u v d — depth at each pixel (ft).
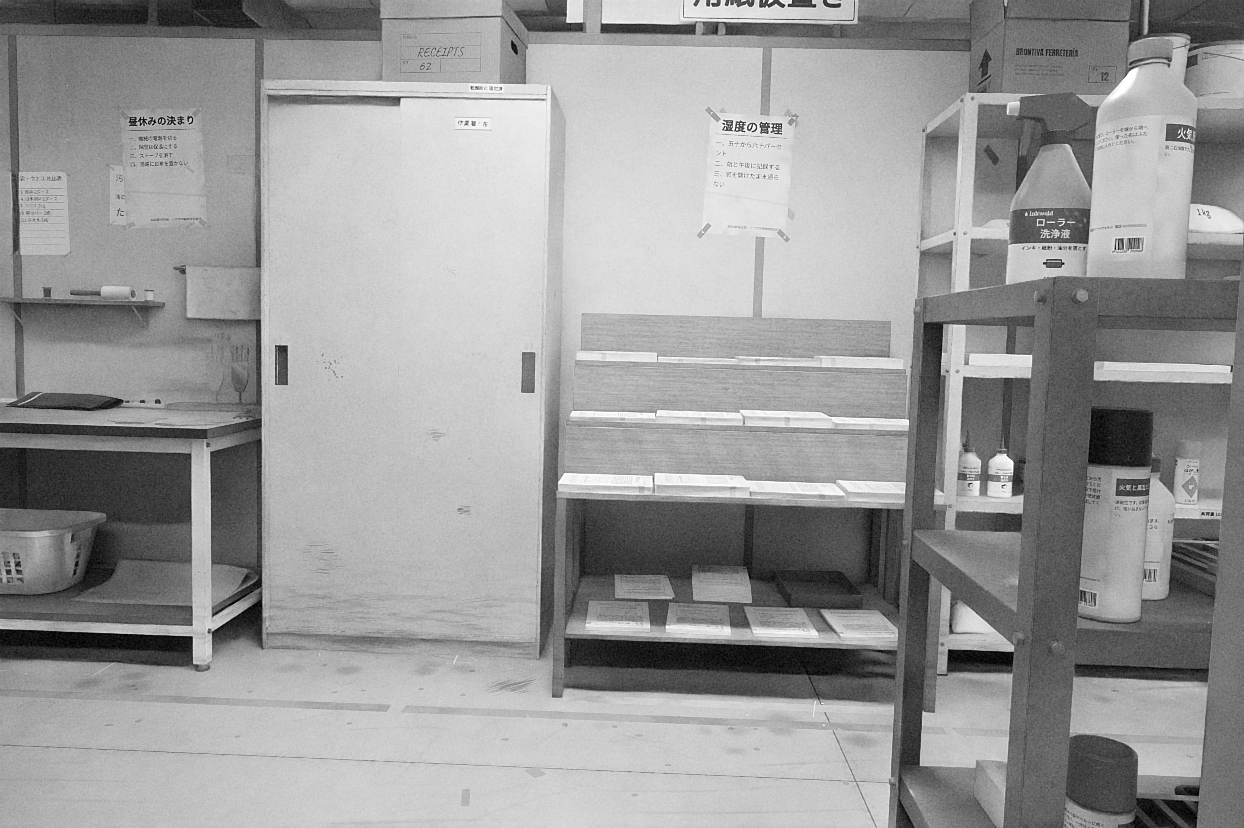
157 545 11.182
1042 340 2.741
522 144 9.227
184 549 11.174
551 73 10.586
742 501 8.382
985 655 10.143
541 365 9.415
